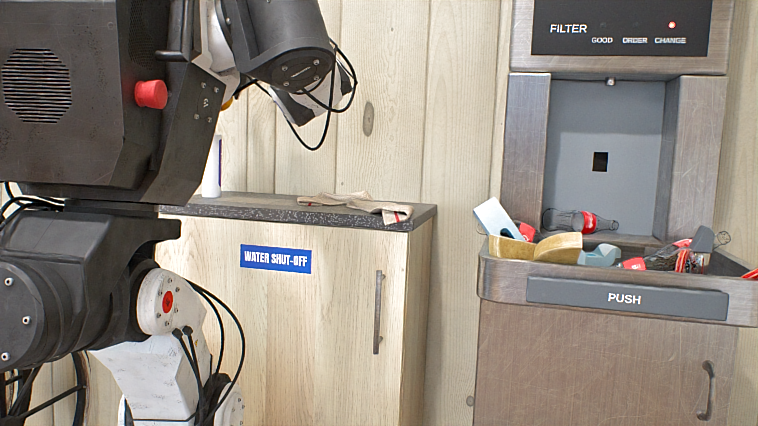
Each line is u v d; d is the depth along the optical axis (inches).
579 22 48.21
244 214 49.57
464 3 56.03
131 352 34.53
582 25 48.16
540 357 46.19
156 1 27.36
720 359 43.13
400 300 47.38
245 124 62.50
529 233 46.47
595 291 37.27
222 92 32.97
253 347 50.89
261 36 29.38
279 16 28.89
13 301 23.35
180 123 29.21
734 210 52.44
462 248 58.50
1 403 56.75
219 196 56.38
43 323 23.34
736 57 51.15
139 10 25.97
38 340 23.32
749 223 52.26
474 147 57.21
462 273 58.76
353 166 60.23
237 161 63.16
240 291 50.62
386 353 48.12
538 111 49.82
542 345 46.05
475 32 56.08
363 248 47.65
